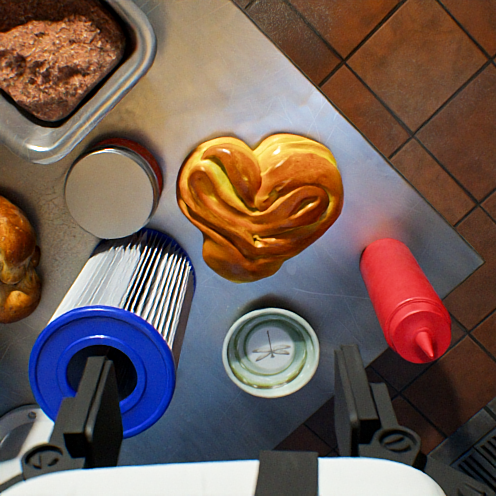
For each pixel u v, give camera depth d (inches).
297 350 29.81
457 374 67.02
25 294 27.98
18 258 26.99
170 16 26.30
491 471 70.08
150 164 26.61
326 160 26.42
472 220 62.64
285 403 31.00
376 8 57.44
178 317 24.73
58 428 8.36
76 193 25.83
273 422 31.27
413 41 58.19
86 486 6.33
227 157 26.14
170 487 6.26
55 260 29.08
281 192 26.24
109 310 21.07
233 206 26.57
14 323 29.89
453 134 60.43
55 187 28.19
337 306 29.67
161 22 26.37
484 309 65.09
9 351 30.26
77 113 25.82
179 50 26.66
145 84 27.02
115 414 9.17
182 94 27.13
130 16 23.86
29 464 7.61
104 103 24.69
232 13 26.27
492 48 58.36
